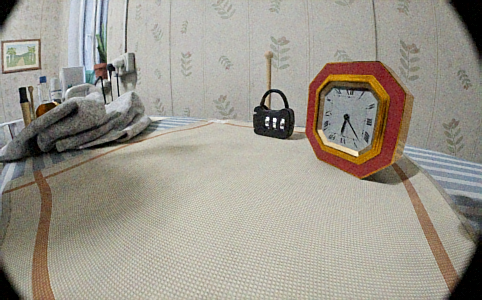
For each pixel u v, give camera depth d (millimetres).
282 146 167
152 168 121
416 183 82
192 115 491
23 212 53
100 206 73
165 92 521
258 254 53
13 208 53
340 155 109
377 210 67
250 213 75
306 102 333
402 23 186
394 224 55
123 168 119
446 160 112
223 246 57
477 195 52
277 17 302
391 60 222
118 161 133
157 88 535
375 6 200
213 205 81
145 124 236
